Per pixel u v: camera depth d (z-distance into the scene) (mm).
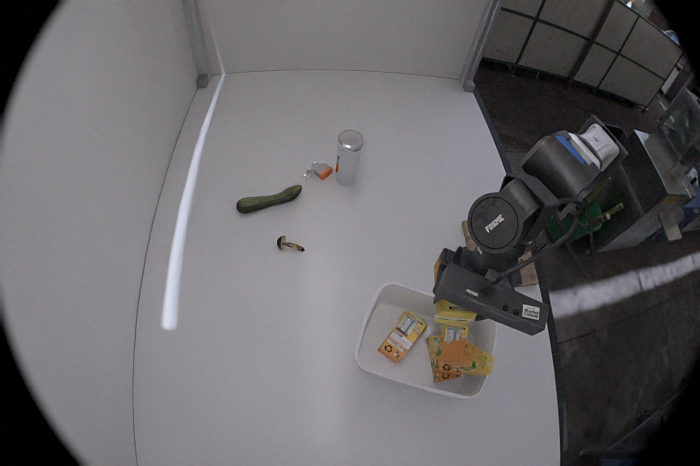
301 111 1025
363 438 590
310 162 925
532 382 668
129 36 539
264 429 578
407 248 822
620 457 835
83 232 466
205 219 807
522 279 788
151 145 755
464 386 638
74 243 435
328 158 938
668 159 1149
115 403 477
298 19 949
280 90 1072
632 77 2471
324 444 576
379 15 956
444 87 1168
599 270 1734
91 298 476
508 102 2434
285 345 678
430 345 678
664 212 1255
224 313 696
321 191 881
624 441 992
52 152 358
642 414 1178
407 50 1089
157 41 685
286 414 602
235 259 763
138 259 694
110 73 502
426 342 707
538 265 835
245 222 814
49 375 298
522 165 334
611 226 1528
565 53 2365
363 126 1014
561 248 1787
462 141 1029
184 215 805
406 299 703
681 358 1404
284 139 960
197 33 891
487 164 992
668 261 1838
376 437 593
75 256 436
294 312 717
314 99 1059
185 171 874
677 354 1424
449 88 1169
